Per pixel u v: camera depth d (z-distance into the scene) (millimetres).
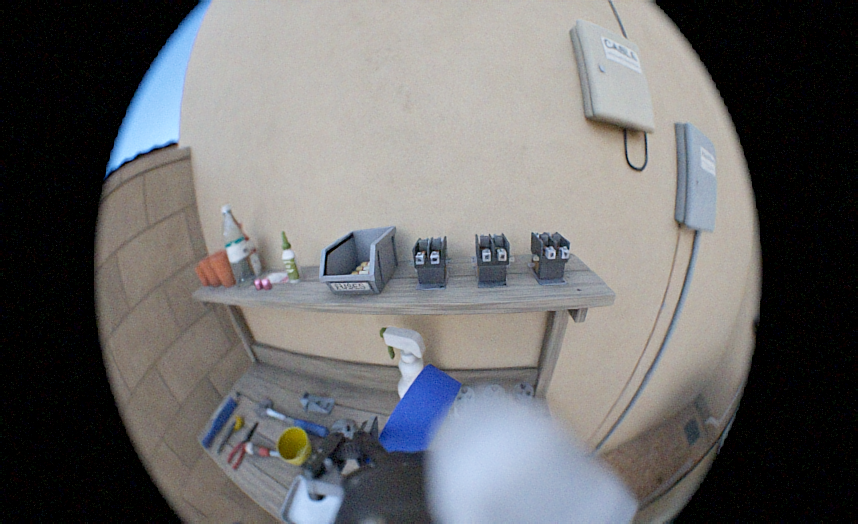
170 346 383
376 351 619
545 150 348
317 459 97
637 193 327
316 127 392
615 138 298
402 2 254
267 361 735
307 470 84
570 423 657
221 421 432
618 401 584
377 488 58
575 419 643
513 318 502
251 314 688
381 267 347
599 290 267
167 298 399
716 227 241
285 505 266
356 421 540
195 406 431
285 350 723
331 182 440
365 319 575
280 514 251
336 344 640
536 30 243
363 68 331
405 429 164
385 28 287
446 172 400
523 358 547
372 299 333
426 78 330
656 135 254
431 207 432
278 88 355
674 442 493
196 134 413
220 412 443
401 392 468
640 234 359
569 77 274
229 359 686
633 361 499
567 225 395
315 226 489
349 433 493
